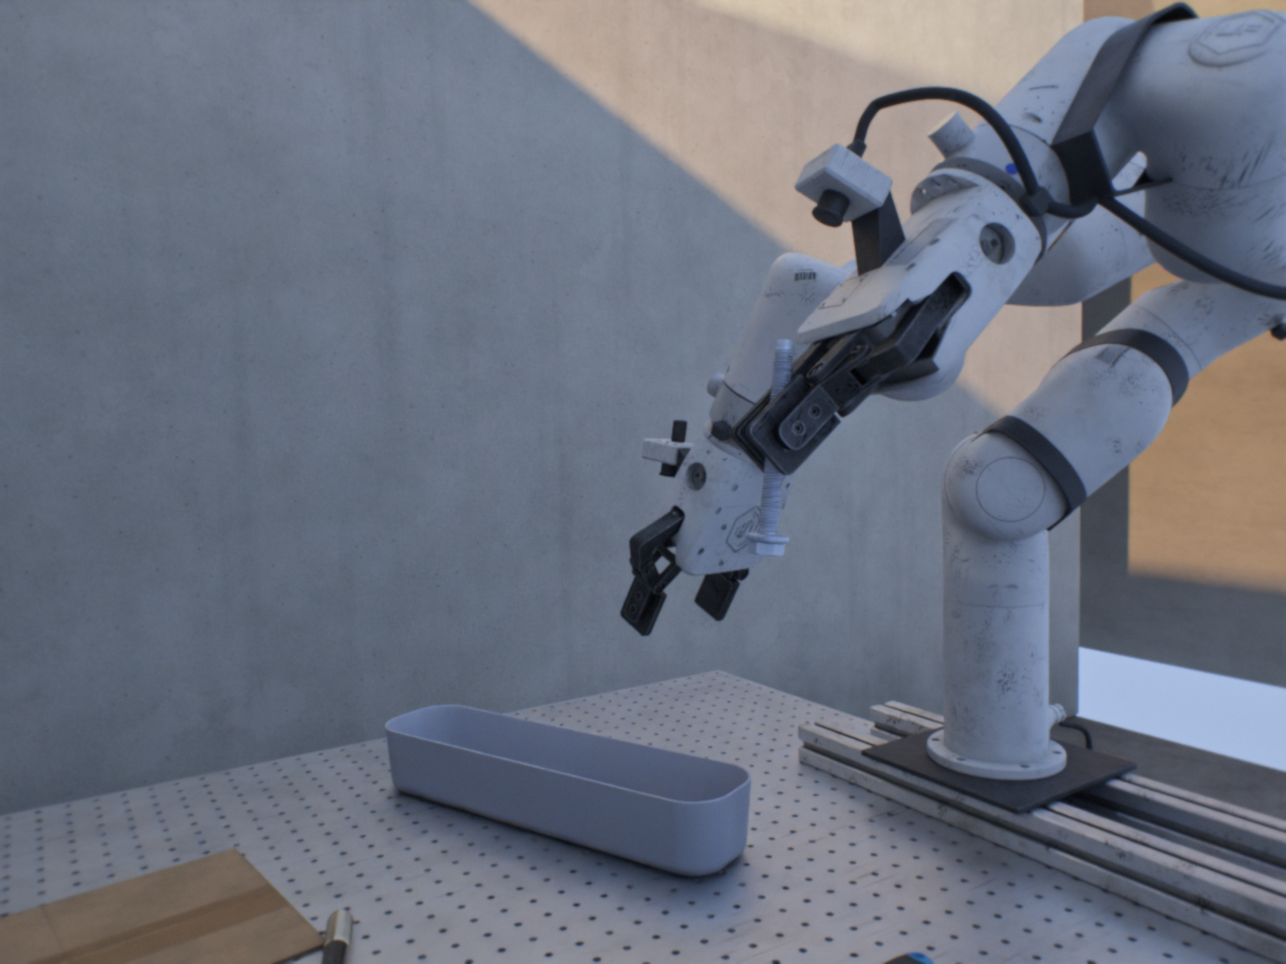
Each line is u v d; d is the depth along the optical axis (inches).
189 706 71.53
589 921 28.40
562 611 88.79
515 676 86.38
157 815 36.93
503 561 85.26
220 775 41.06
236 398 72.46
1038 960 25.87
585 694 90.52
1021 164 18.09
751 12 98.17
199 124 70.30
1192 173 18.54
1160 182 18.88
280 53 73.20
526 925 28.25
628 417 91.92
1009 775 33.79
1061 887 29.83
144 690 69.81
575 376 88.54
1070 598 133.38
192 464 70.97
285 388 74.39
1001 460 31.17
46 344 65.61
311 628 76.23
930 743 36.65
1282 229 19.29
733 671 100.40
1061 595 132.17
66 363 66.30
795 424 18.07
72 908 29.60
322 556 76.48
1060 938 26.92
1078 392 30.50
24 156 64.49
